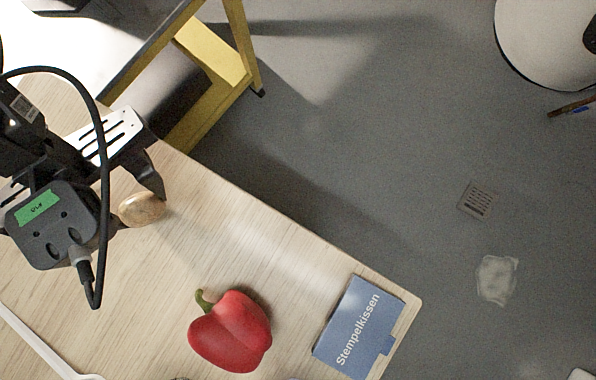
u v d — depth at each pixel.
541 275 1.208
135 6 0.555
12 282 0.365
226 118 1.241
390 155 1.235
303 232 0.369
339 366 0.346
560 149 1.237
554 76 1.128
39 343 0.354
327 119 1.242
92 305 0.162
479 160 1.235
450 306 1.201
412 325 1.196
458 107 1.246
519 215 1.222
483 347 1.191
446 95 1.249
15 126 0.189
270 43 1.259
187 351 0.361
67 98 0.378
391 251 1.213
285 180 1.227
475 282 1.206
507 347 1.192
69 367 0.353
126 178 0.373
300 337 0.362
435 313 1.199
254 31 1.262
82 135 0.266
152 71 0.923
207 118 1.021
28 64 0.549
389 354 0.361
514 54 1.170
